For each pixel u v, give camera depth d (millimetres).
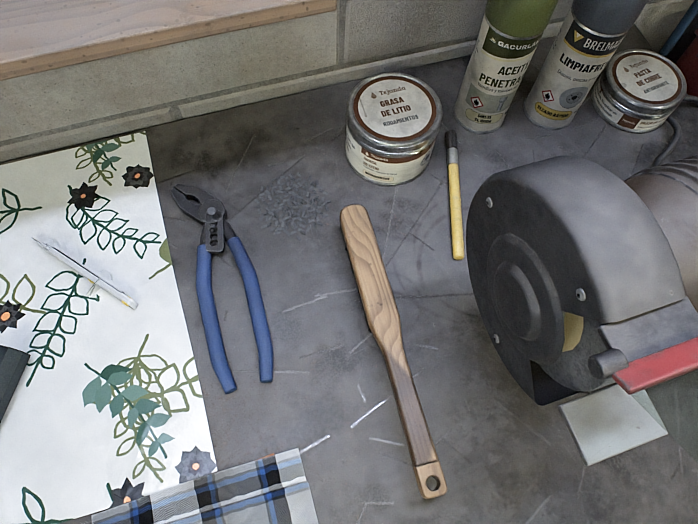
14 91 521
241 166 602
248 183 592
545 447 484
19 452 462
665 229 344
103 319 518
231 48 563
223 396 492
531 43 512
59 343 506
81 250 548
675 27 790
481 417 494
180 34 377
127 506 448
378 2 571
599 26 502
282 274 547
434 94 561
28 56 353
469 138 632
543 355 357
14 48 355
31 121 561
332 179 599
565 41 541
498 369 514
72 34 362
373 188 596
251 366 505
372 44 624
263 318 512
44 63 361
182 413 483
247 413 487
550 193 311
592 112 657
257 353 511
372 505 458
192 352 508
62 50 357
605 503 466
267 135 622
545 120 632
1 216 561
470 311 538
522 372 407
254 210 578
